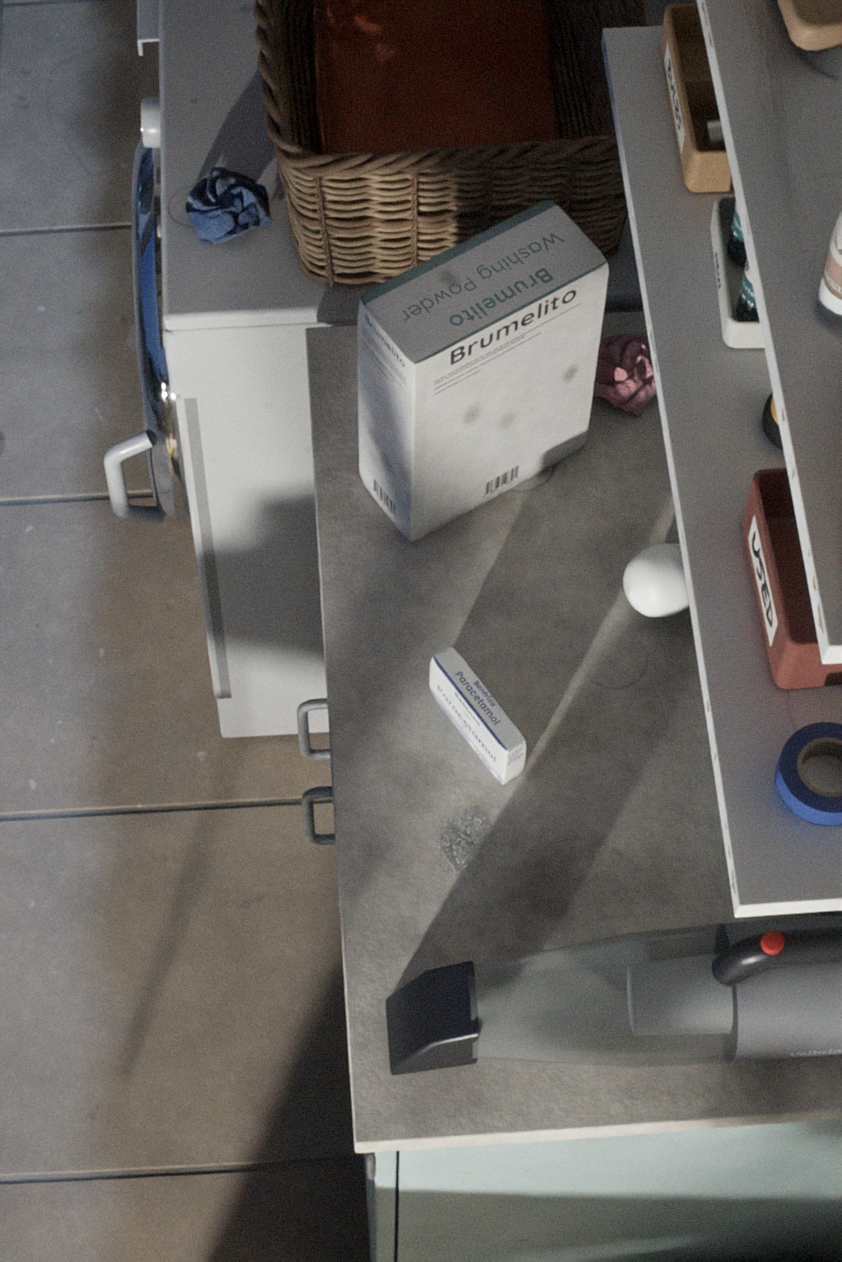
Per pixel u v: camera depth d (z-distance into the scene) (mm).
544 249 1797
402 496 1915
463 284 1780
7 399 3084
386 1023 1755
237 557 2457
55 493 3011
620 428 2022
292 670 2681
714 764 1452
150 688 2871
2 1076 2624
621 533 1969
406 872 1816
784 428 1184
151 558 2963
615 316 2082
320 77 2186
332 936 2711
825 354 1199
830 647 1114
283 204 2157
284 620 2579
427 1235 2008
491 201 2012
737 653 1478
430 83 2170
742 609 1493
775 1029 1663
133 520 2542
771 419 1545
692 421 1565
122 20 3426
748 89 1290
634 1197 1946
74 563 2959
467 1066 1738
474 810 1842
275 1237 2534
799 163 1263
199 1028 2654
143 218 2392
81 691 2869
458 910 1800
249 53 2252
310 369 2052
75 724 2846
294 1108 2608
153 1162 2576
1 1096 2612
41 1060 2634
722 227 1645
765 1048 1674
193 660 2891
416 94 2167
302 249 2094
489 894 1807
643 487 1992
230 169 2178
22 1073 2626
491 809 1843
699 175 1644
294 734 2841
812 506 1153
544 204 1819
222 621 2572
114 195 3257
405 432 1830
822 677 1451
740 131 1274
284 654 2647
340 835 1831
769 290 1219
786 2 1283
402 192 1982
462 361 1776
